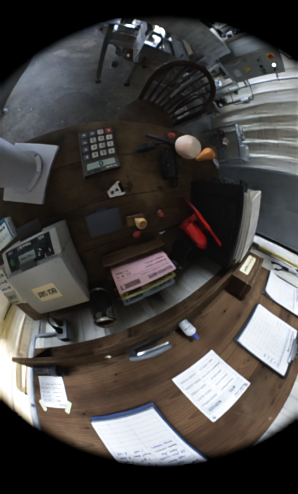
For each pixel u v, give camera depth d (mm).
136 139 248
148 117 415
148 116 410
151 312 414
